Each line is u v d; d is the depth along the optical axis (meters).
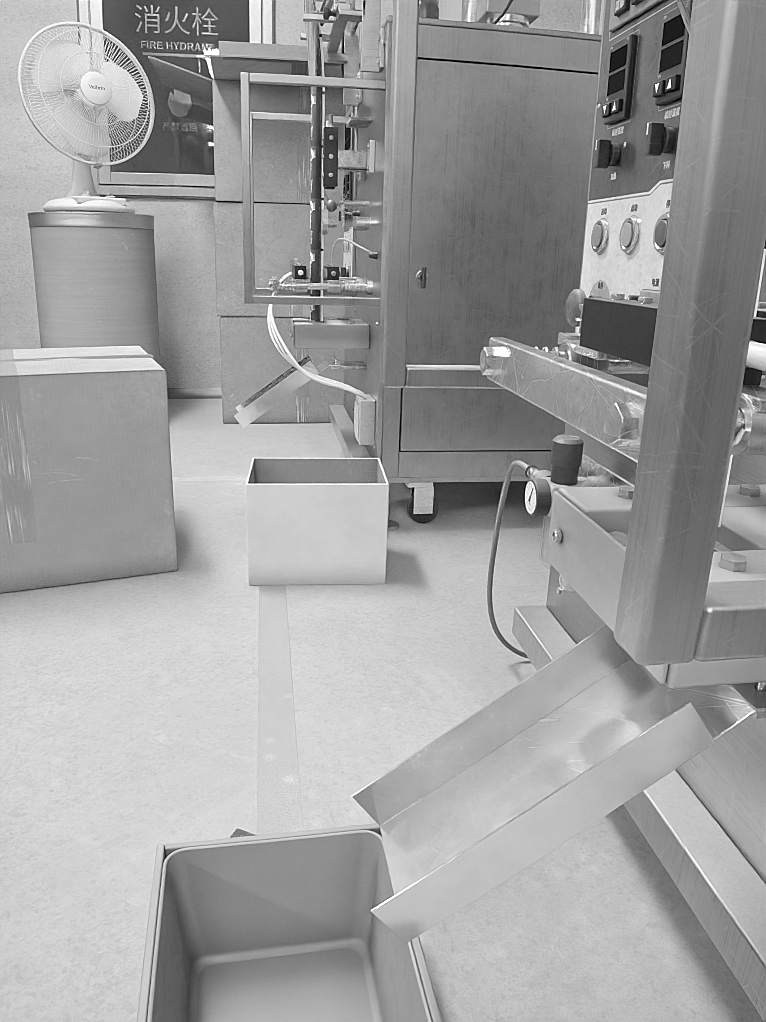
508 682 1.119
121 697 1.048
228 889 0.639
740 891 0.542
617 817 0.846
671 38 0.625
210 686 1.084
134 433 1.358
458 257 1.535
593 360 0.485
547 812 0.425
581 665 0.518
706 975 0.649
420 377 0.569
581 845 0.803
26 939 0.663
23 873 0.737
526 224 1.534
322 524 1.395
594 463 0.838
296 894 0.653
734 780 0.592
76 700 1.036
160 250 3.047
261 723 1.001
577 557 0.470
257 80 1.375
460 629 1.277
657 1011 0.615
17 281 2.999
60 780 0.875
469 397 1.634
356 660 1.169
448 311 1.568
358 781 0.896
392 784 0.526
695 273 0.154
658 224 0.664
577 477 0.830
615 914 0.714
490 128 1.464
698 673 0.368
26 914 0.690
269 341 2.685
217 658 1.160
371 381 1.695
